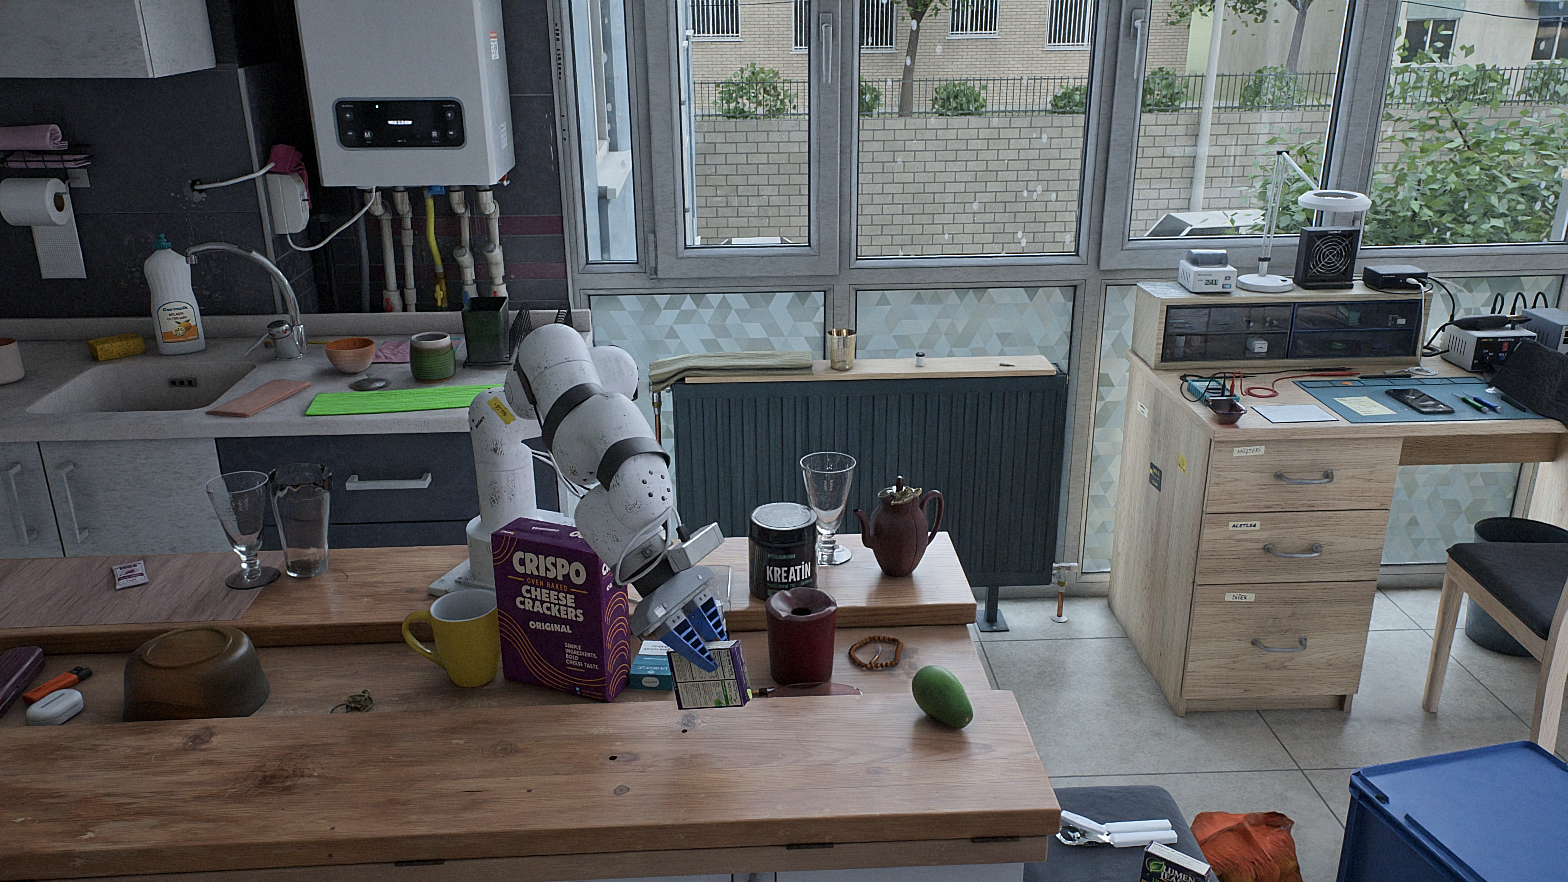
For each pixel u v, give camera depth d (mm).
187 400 2696
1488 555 2795
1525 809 2152
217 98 2694
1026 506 3252
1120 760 2817
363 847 1294
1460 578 2833
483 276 3139
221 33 2655
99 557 1919
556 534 1561
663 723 1479
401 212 2951
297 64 2899
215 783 1380
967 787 1360
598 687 1576
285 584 1828
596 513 1390
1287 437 2696
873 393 3120
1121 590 3382
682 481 3178
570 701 1590
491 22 2776
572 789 1361
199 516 2398
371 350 2584
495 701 1591
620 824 1305
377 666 1675
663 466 1404
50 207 2663
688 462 3167
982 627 3381
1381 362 3106
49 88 2672
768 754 1419
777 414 3133
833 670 1655
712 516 3220
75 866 1283
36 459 2342
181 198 2764
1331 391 2907
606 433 1384
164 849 1282
